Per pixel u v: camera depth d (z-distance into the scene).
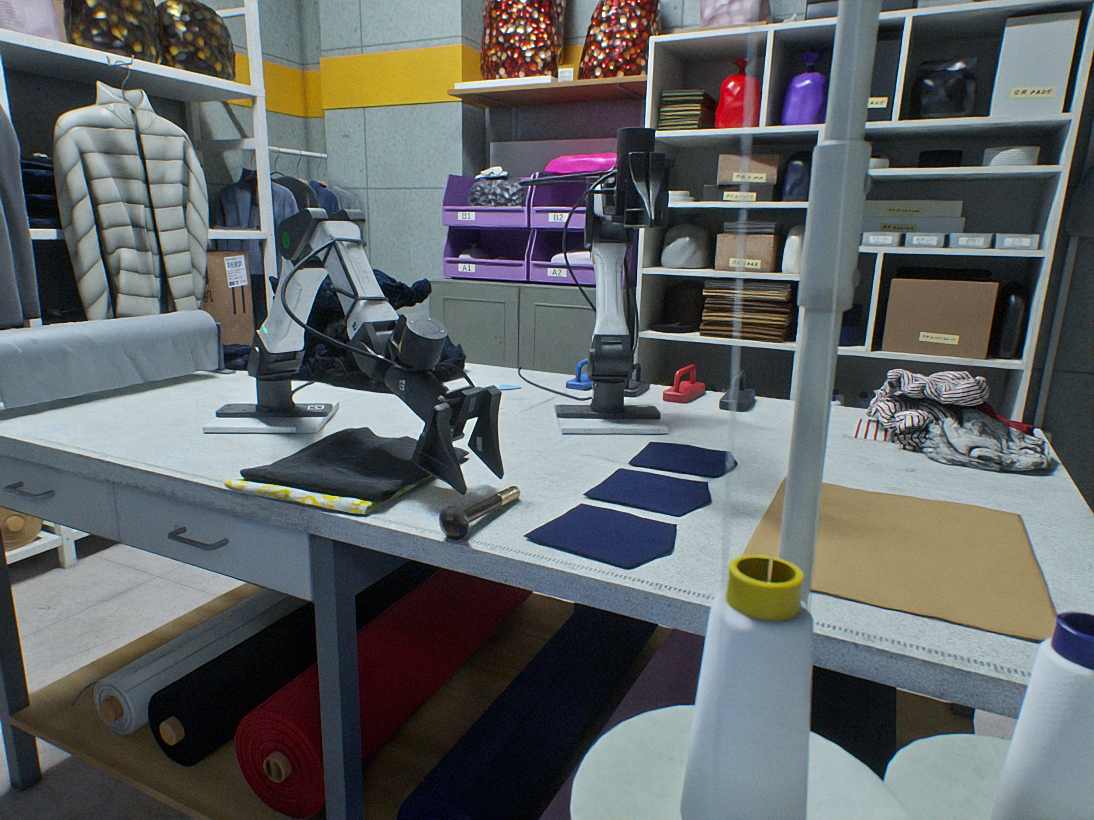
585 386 1.685
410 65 3.219
